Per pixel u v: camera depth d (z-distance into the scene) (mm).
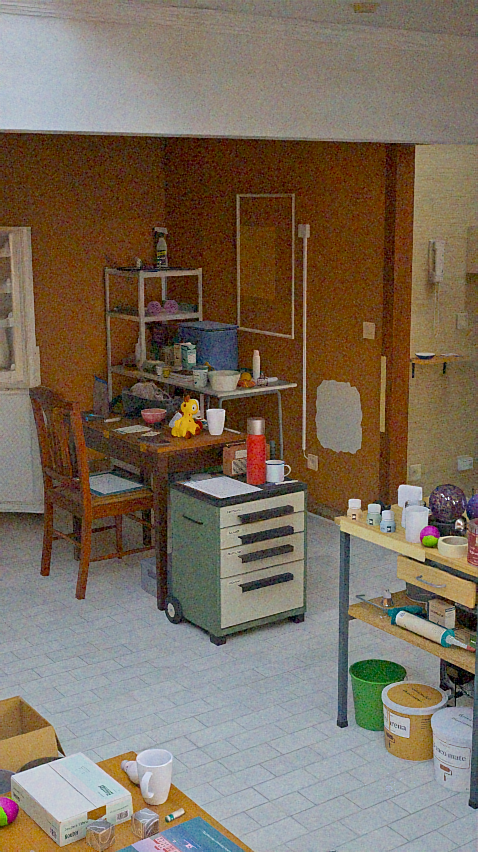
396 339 5563
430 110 4514
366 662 3868
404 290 5538
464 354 5991
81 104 3631
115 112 3706
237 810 3279
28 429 5826
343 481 6037
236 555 4422
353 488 5973
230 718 3851
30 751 3236
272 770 3504
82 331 7027
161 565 4785
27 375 5673
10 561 5500
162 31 3755
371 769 3507
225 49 3910
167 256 7271
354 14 3905
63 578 5254
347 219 5737
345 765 3532
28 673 4220
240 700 3986
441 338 5869
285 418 6408
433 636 3395
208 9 3775
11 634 4593
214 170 6692
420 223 5641
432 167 5623
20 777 2552
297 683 4121
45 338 6887
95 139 6853
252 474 4543
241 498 4388
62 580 5227
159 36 3752
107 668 4260
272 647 4447
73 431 4815
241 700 3986
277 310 6341
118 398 5397
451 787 3377
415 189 5582
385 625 3561
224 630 4455
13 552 5637
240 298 6634
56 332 6924
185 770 3507
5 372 5588
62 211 6808
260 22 3926
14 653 4403
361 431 5857
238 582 4451
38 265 6777
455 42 4480
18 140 6568
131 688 4087
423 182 5605
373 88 4324
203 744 3671
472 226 5860
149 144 7075
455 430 6052
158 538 4762
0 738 3468
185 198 7001
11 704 3471
